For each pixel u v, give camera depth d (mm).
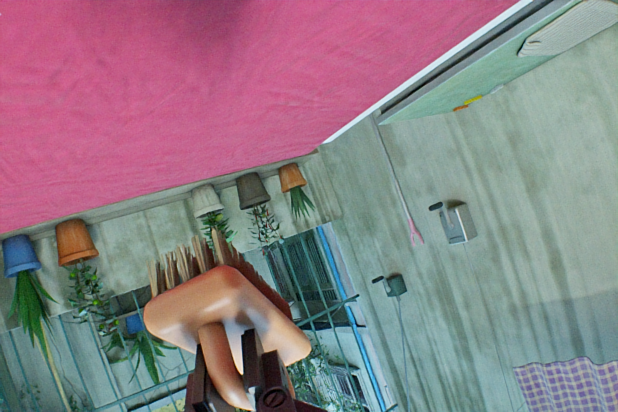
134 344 2986
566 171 1202
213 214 1805
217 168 691
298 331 221
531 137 1284
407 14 351
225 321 163
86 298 1633
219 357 149
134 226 1817
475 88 1211
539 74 1193
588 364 969
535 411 1131
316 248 8154
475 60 922
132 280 1753
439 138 1642
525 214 1379
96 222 1700
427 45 448
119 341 2868
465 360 1811
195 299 151
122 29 229
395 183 1874
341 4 298
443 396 2005
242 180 1898
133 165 500
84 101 294
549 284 1349
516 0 384
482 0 363
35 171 382
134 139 417
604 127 1054
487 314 1639
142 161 499
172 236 1895
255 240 2097
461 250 1690
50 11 184
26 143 315
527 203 1362
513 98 1302
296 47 349
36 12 179
